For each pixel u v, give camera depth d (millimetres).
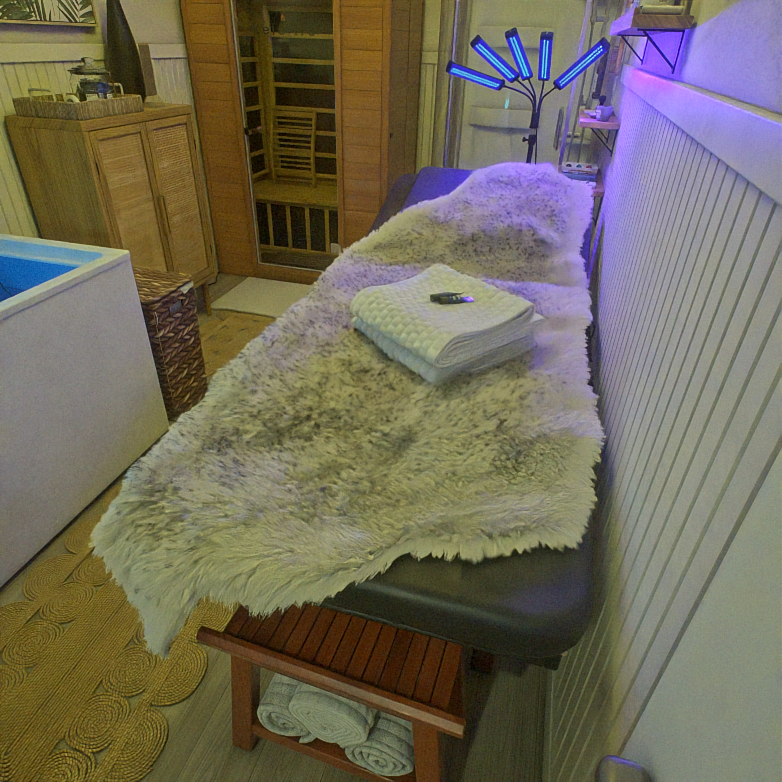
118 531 908
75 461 1809
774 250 525
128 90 2571
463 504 941
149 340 2148
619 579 892
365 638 1052
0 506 1563
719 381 607
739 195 648
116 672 1424
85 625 1532
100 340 1825
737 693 214
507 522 910
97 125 2167
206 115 3287
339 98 3022
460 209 1904
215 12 2981
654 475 802
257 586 815
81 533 1812
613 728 778
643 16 1104
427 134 3741
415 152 3763
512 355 1313
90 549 1757
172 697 1375
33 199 2330
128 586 905
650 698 648
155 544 871
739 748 205
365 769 1143
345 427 1094
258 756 1273
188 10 3013
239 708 1181
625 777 283
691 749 247
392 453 1061
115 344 1895
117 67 2522
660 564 699
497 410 1103
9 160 2241
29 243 1929
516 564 868
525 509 941
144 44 2464
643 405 937
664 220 1028
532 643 795
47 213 2348
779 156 521
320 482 982
